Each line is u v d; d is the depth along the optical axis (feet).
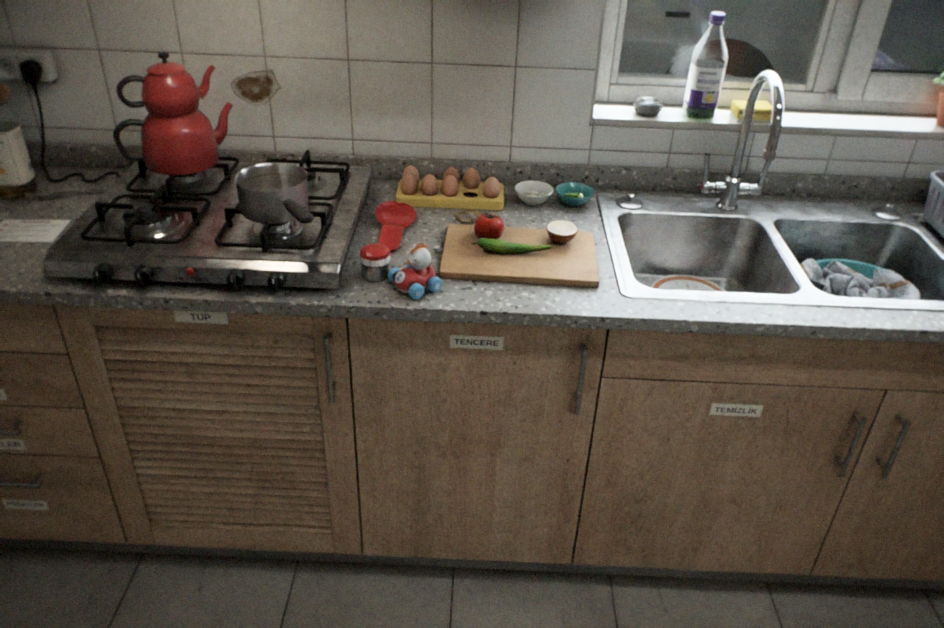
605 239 5.876
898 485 5.903
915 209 6.472
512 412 5.629
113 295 5.028
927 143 6.372
